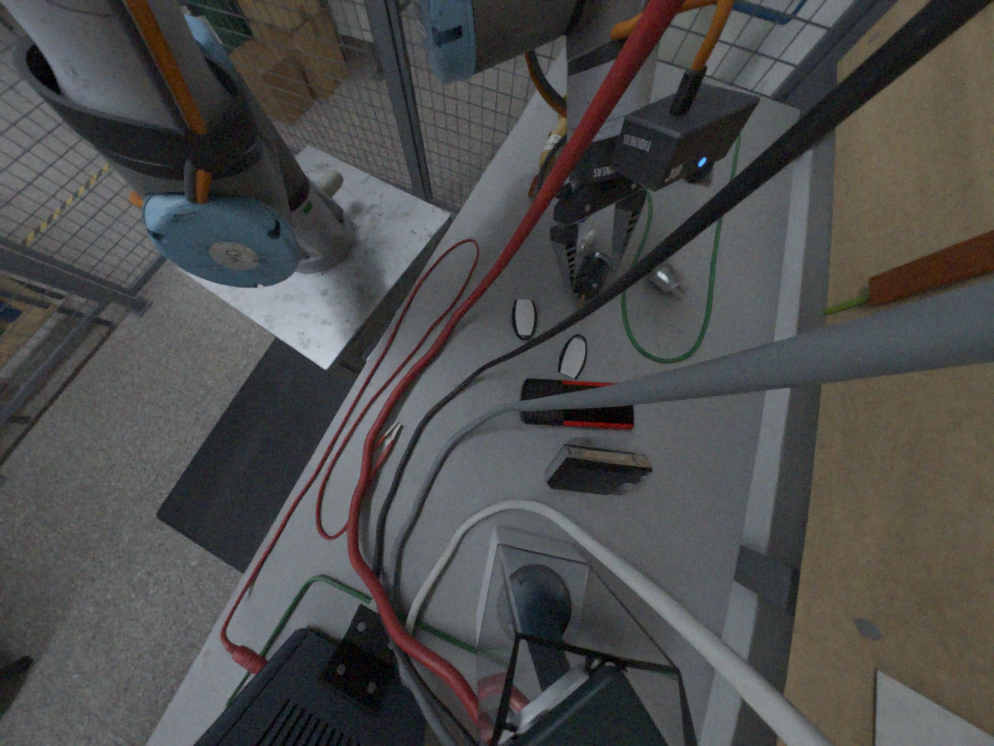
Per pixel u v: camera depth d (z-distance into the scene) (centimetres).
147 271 113.8
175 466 99.6
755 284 33.4
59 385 107.1
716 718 24.7
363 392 28.7
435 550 24.8
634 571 9.9
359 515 24.5
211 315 116.9
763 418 33.7
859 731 13.9
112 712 79.0
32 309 96.0
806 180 42.6
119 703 79.7
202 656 22.1
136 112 11.4
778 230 35.9
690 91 13.0
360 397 28.6
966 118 20.6
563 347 30.1
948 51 23.7
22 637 83.5
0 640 83.1
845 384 21.7
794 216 42.1
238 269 19.4
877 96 29.2
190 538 92.8
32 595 86.9
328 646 21.4
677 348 30.7
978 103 20.2
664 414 28.6
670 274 30.3
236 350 112.6
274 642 22.5
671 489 26.6
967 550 13.3
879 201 24.8
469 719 21.4
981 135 19.3
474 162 143.8
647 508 26.1
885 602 15.1
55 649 82.9
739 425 28.4
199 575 90.1
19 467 98.0
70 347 101.3
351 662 20.8
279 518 25.2
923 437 16.4
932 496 15.1
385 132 149.3
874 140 27.6
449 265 33.1
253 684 16.7
